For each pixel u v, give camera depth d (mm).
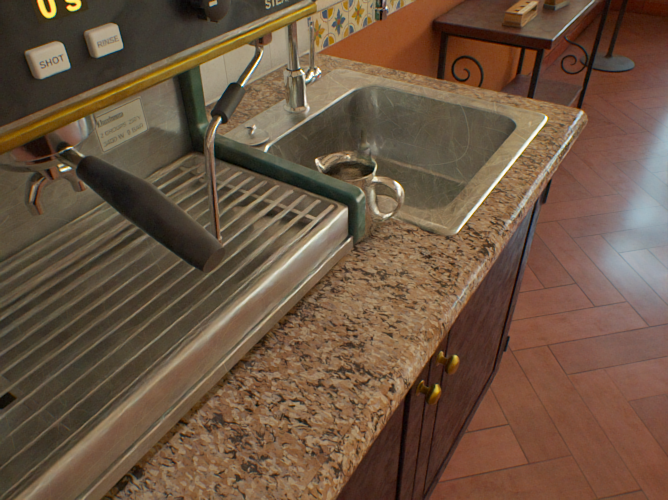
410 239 778
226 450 530
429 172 1236
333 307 676
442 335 663
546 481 1441
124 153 657
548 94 2753
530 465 1476
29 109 324
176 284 594
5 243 570
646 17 4415
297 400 572
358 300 685
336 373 598
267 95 1181
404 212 825
